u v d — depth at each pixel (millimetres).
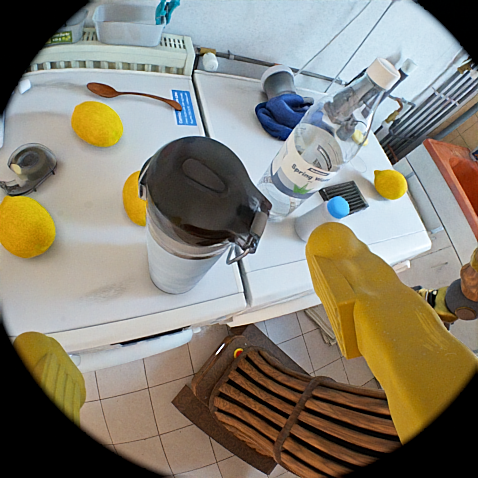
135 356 427
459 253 960
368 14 619
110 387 868
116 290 322
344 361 1292
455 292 339
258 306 431
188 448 863
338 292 62
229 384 848
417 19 644
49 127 381
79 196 355
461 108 1206
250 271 410
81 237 332
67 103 415
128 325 310
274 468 927
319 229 85
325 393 543
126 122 446
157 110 487
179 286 281
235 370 870
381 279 64
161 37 520
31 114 376
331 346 1304
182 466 816
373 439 344
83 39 460
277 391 690
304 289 443
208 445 895
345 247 79
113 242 347
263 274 416
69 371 75
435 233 1054
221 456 889
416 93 1019
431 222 1068
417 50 778
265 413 643
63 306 287
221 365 891
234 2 524
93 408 805
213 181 154
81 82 447
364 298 57
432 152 1013
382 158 742
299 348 1235
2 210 244
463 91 1001
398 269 666
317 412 535
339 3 576
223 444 816
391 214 631
